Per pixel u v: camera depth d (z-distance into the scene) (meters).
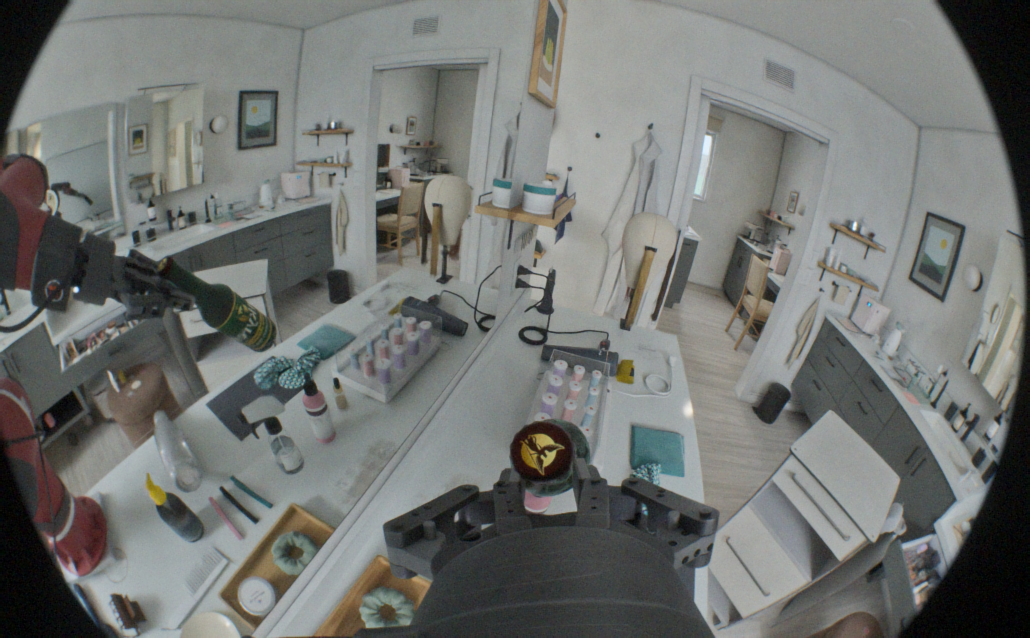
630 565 0.051
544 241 2.220
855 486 0.469
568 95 1.795
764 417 1.890
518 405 0.833
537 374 0.939
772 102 1.350
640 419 0.812
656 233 1.028
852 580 0.295
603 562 0.051
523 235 1.045
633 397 0.893
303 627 0.262
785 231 3.181
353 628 0.291
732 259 4.071
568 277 2.262
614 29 1.523
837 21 0.626
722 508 1.295
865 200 1.266
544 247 2.237
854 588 0.520
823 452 0.618
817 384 1.584
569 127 1.876
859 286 1.472
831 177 1.337
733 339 3.035
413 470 0.597
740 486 1.411
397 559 0.097
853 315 1.501
